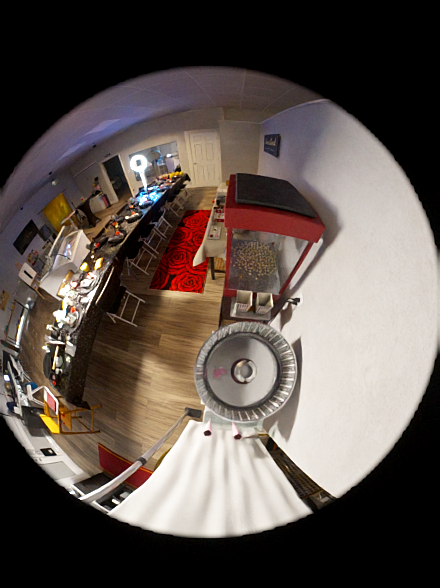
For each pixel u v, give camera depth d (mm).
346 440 136
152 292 2123
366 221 211
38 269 2738
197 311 1929
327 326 471
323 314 513
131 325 1897
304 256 607
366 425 101
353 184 201
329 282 480
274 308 1259
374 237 195
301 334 698
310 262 651
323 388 390
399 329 113
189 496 156
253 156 1736
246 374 726
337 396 292
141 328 1868
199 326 1832
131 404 1386
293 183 717
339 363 345
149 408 1372
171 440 1167
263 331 795
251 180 589
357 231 270
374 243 201
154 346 1744
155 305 2016
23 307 2070
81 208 2835
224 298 1147
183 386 1502
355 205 239
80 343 1092
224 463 413
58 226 3037
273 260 1109
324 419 299
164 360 1656
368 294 251
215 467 381
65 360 946
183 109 1233
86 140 876
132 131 1823
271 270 1063
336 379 333
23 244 1666
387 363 130
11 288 1451
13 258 1341
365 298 265
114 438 1102
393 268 138
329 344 435
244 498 139
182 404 1399
